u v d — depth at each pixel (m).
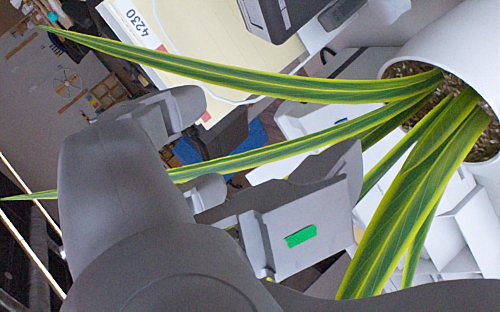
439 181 0.405
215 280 0.078
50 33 9.029
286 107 0.711
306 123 0.662
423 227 0.438
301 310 0.077
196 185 0.248
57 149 12.147
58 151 12.171
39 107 11.688
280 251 0.137
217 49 0.628
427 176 0.404
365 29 0.678
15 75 11.274
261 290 0.078
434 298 0.063
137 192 0.122
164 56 0.302
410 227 0.387
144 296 0.077
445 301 0.062
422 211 0.394
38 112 11.712
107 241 0.110
